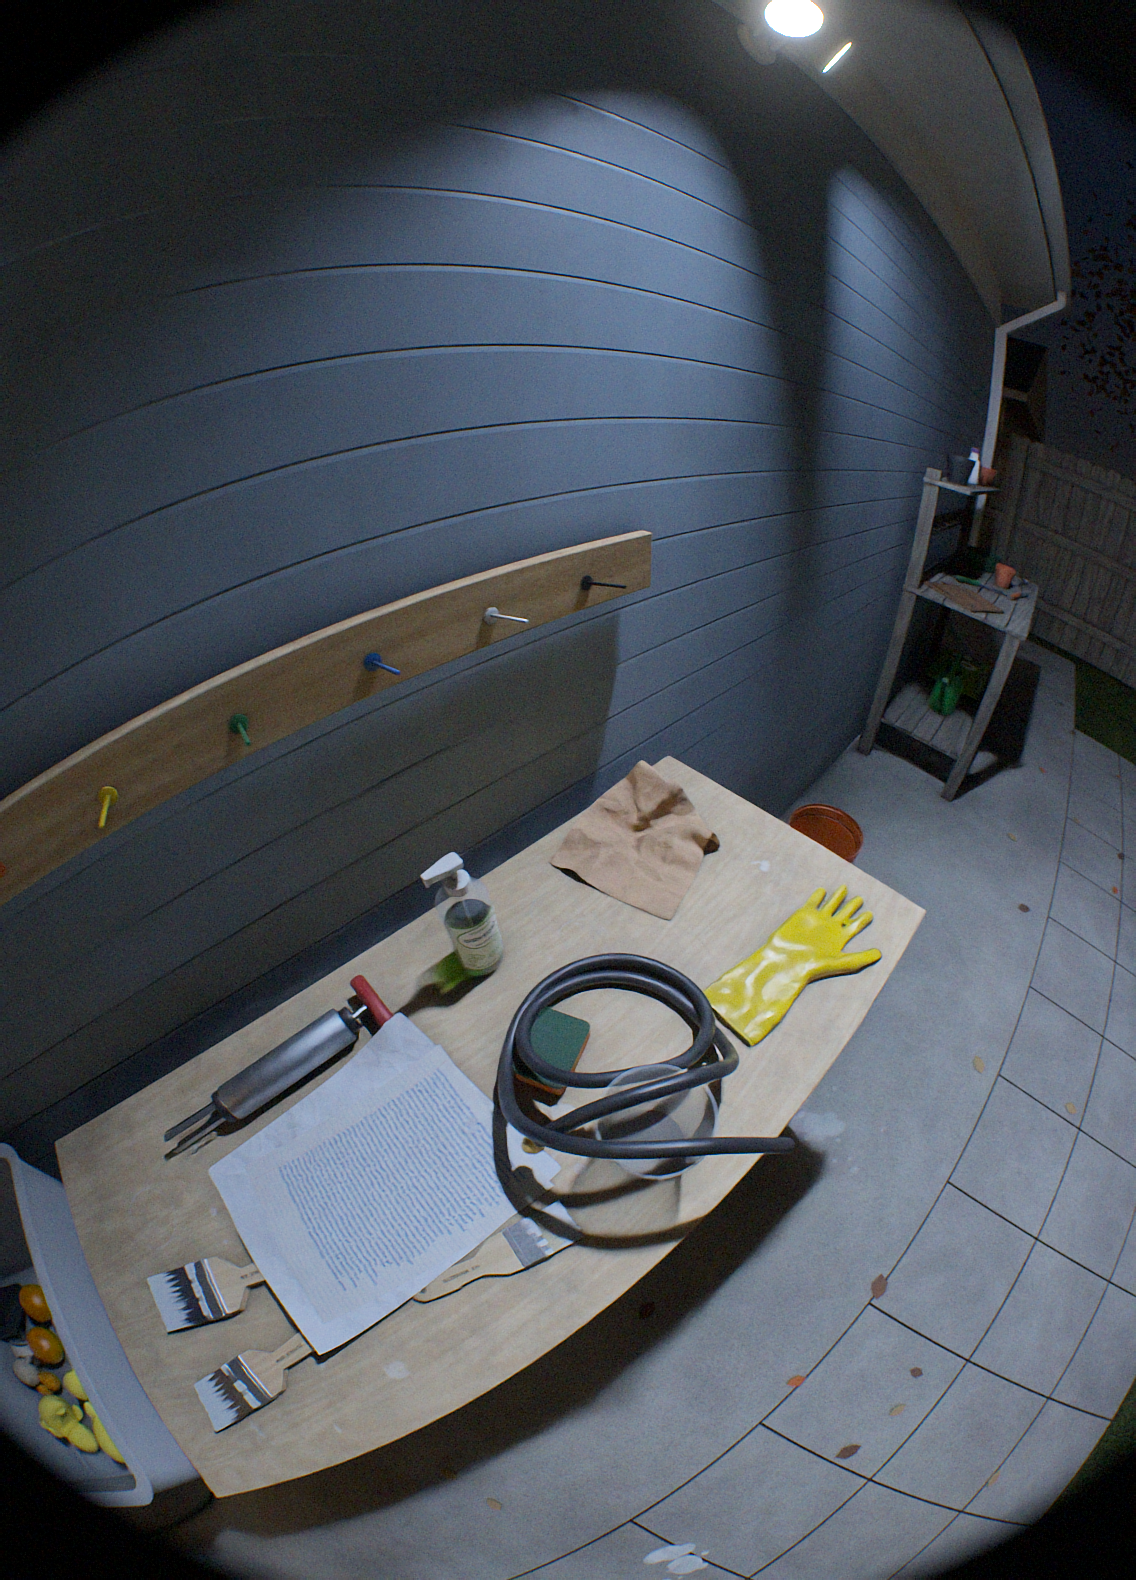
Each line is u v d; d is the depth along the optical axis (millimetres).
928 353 1223
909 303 992
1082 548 2879
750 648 1204
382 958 708
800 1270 830
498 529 608
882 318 935
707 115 352
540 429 568
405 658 571
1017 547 3406
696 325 617
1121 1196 658
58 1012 417
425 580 577
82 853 403
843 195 599
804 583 1257
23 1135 380
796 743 1767
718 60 259
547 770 900
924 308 1068
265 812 565
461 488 545
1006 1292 607
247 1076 504
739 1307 780
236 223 214
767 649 1271
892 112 435
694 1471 428
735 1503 327
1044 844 1809
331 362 369
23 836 319
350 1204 433
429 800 746
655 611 896
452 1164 484
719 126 375
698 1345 714
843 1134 1096
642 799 889
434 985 677
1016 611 1700
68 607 309
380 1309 338
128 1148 426
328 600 506
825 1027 603
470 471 540
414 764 697
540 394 539
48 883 377
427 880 561
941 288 1093
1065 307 1296
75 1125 461
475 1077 576
